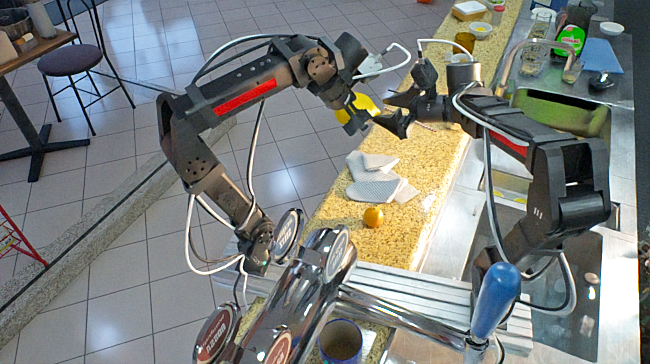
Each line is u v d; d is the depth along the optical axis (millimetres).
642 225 2323
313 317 560
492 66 1673
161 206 2703
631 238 1140
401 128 864
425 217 1130
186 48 4205
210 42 4283
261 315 555
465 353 547
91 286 2298
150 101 3299
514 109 715
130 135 3000
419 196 1184
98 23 2786
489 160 665
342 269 615
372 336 900
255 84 692
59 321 2157
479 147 1419
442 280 945
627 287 1036
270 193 2762
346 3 4889
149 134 3004
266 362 433
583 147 578
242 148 3091
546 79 1701
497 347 826
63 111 3231
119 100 3320
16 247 2257
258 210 866
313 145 3096
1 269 2219
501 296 445
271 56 721
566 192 582
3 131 3071
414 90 936
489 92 814
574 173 595
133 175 2706
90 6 4992
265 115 3374
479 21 1955
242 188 2800
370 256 1045
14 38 2402
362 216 1137
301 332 542
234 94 680
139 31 4500
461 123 796
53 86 3490
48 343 2075
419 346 945
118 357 2018
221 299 2223
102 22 4684
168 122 717
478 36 1813
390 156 1279
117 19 4728
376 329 911
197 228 2568
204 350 473
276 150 3066
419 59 829
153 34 4442
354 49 771
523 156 640
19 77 3606
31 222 2445
